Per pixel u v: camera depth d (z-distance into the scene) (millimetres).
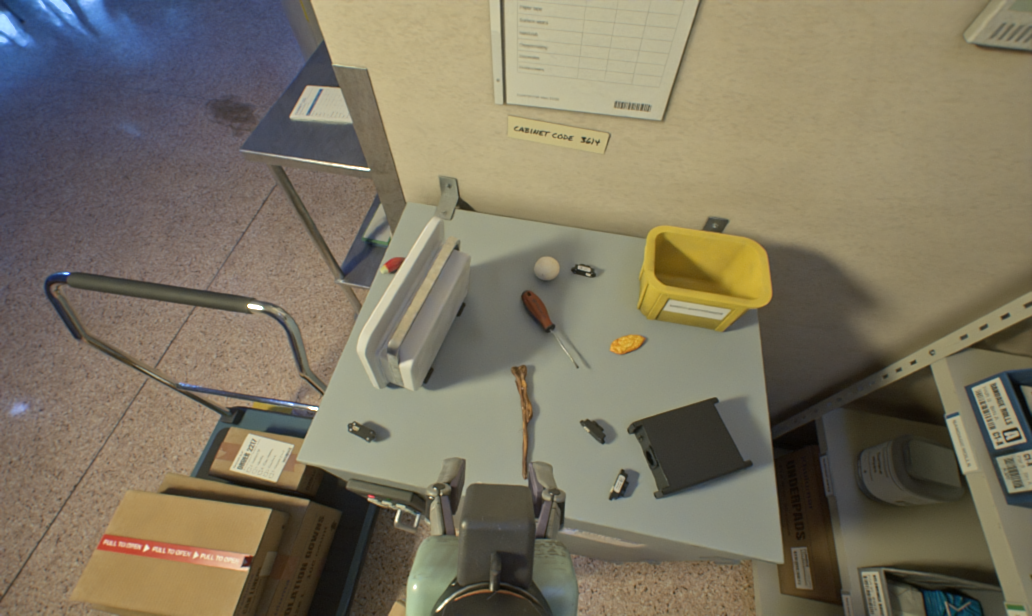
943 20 441
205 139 2458
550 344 646
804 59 495
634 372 625
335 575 1232
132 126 2505
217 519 990
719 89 542
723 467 520
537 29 519
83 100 2619
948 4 430
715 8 470
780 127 569
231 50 2912
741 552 512
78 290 1938
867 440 1104
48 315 1871
